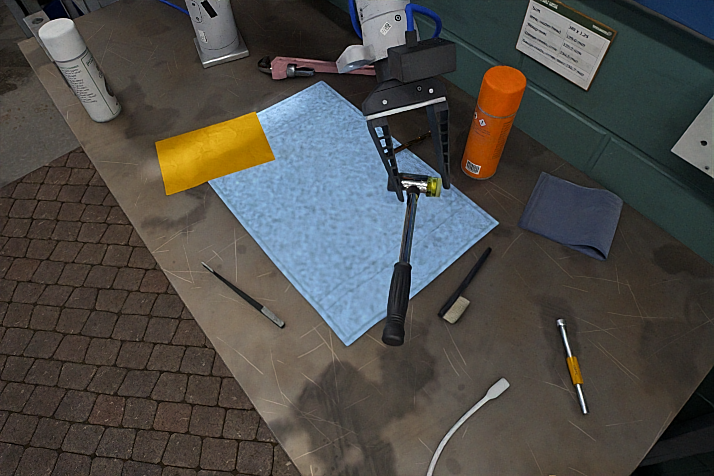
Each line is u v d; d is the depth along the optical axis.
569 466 0.563
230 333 0.672
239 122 0.910
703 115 0.565
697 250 0.726
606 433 0.583
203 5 0.914
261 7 1.149
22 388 1.520
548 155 0.850
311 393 0.622
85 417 1.466
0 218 1.925
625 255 0.729
